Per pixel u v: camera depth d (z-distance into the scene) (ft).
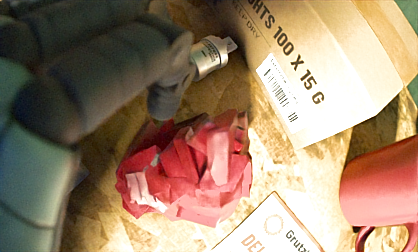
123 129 0.631
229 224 0.614
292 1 0.506
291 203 0.670
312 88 0.566
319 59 0.512
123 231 0.549
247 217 0.630
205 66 0.651
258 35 0.664
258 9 0.615
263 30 0.637
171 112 0.311
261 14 0.614
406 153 0.492
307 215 0.668
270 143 0.713
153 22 0.204
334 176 0.731
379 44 0.506
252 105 0.738
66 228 0.512
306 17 0.493
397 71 0.495
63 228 0.510
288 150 0.720
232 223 0.617
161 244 0.560
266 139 0.714
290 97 0.649
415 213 0.424
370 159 0.639
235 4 0.691
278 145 0.717
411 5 1.014
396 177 0.495
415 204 0.420
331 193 0.709
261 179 0.673
